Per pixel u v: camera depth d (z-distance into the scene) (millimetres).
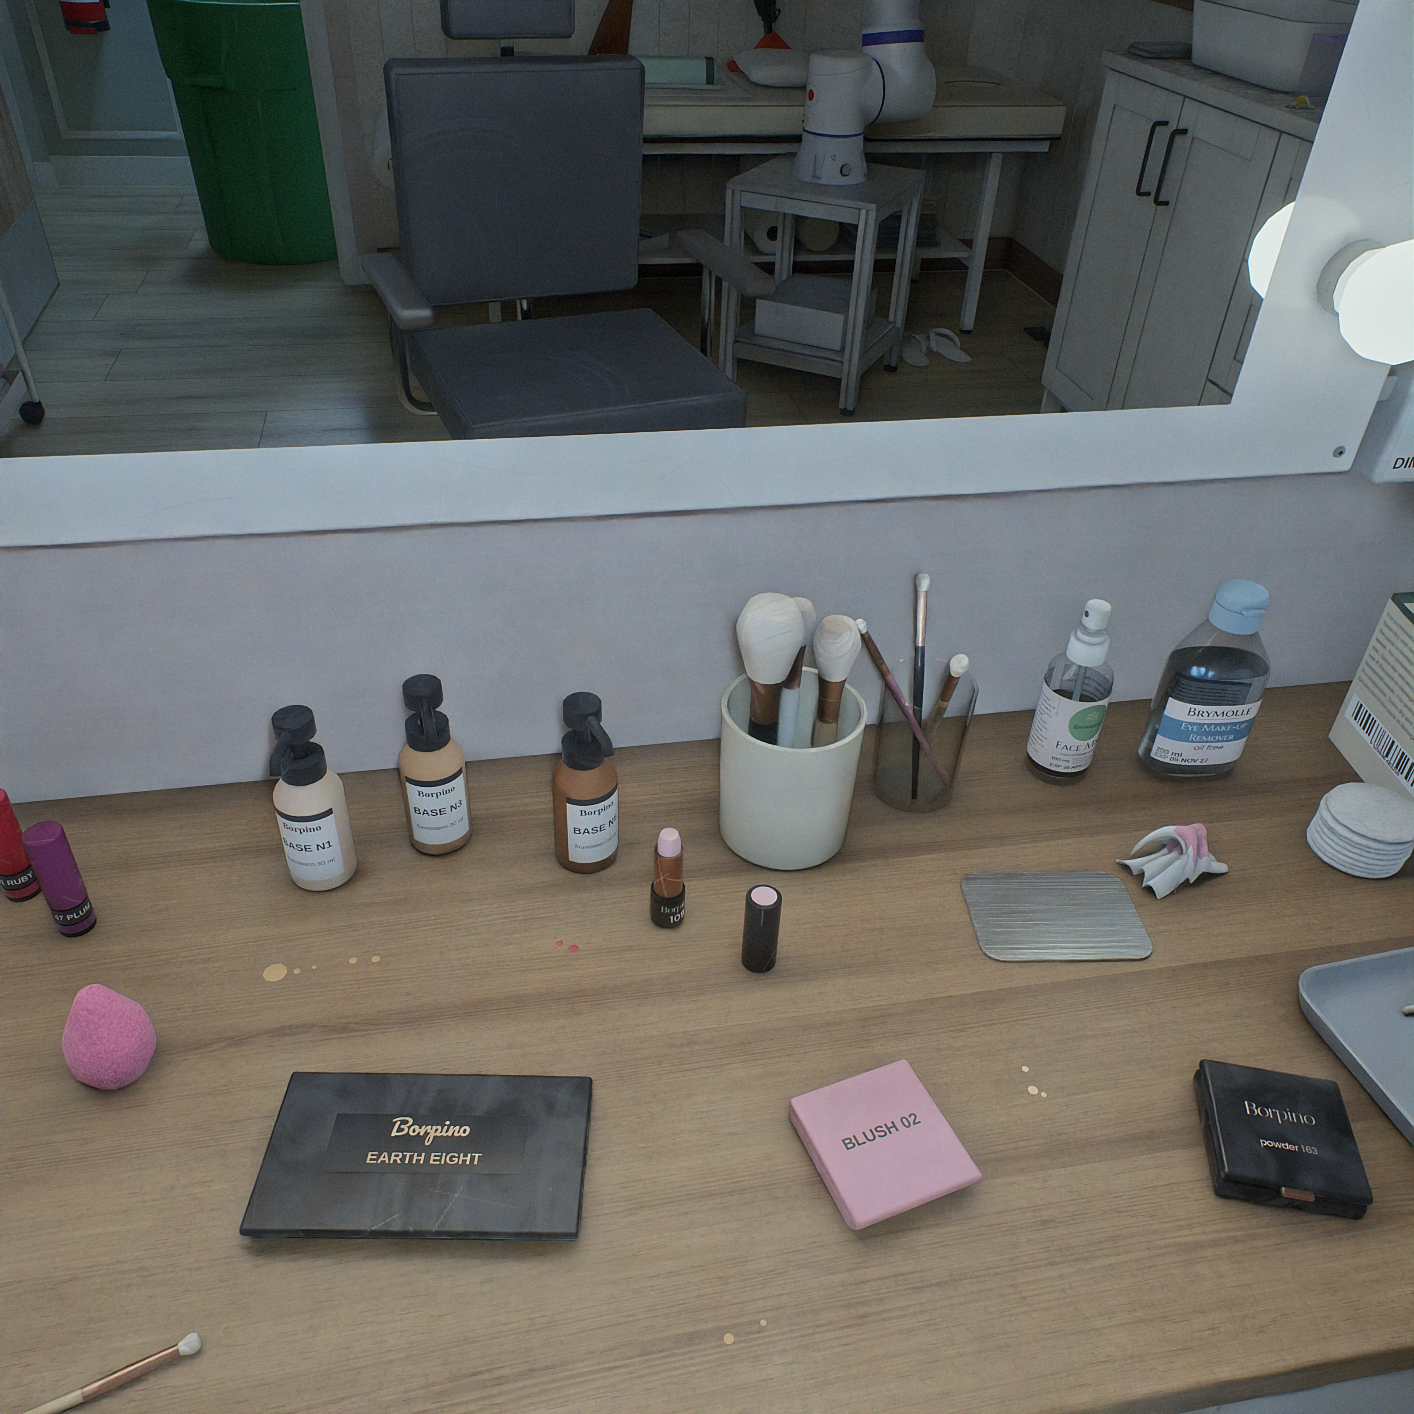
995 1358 498
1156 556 816
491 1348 494
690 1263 525
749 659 653
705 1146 572
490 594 732
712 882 715
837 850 735
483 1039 617
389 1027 621
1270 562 838
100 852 717
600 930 680
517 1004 636
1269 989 665
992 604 813
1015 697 867
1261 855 753
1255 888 729
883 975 661
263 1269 517
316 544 691
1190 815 781
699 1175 559
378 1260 522
